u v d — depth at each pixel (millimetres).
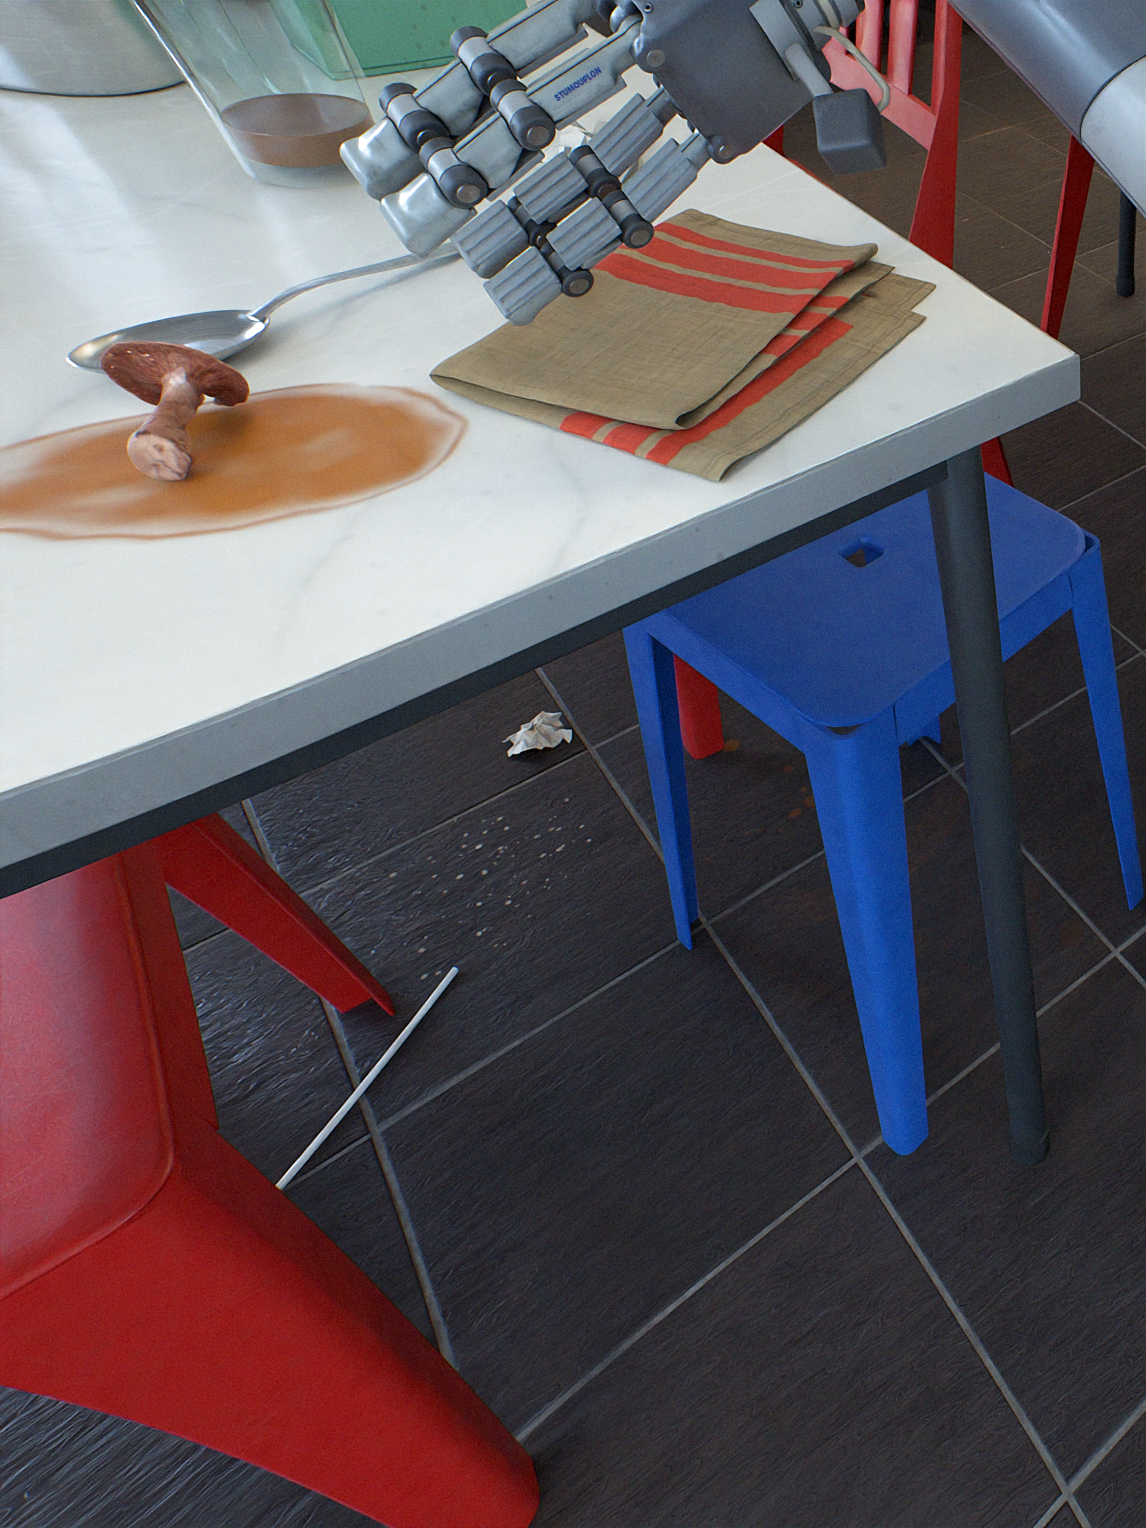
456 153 469
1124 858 1201
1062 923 1242
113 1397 651
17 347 562
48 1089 657
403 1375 764
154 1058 664
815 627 891
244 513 482
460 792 1358
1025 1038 948
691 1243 1014
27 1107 652
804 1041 1144
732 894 1263
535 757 1397
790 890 1267
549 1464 914
